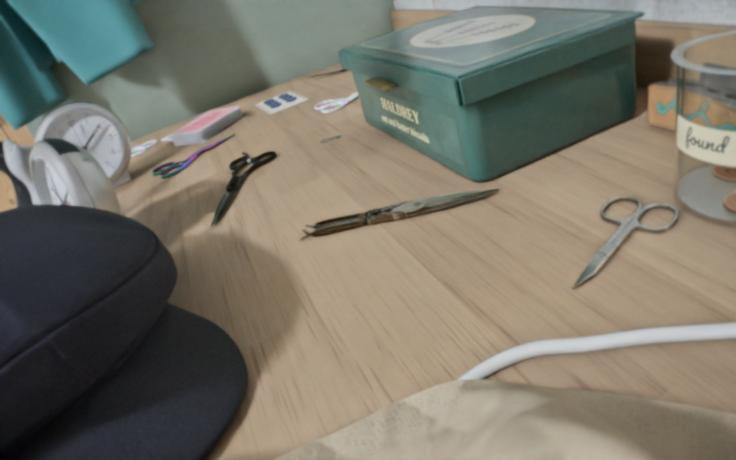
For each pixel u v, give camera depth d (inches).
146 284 9.26
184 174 21.96
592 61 13.65
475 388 7.66
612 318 8.63
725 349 7.37
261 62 32.36
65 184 13.92
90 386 7.85
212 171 21.23
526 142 13.90
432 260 11.62
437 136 14.92
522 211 12.39
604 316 8.72
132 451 7.69
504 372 8.30
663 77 16.16
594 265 9.80
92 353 7.86
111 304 8.33
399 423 7.63
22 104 25.48
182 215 17.91
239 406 8.94
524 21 15.86
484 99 12.82
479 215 12.75
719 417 6.42
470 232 12.19
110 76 29.19
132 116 30.62
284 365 9.85
